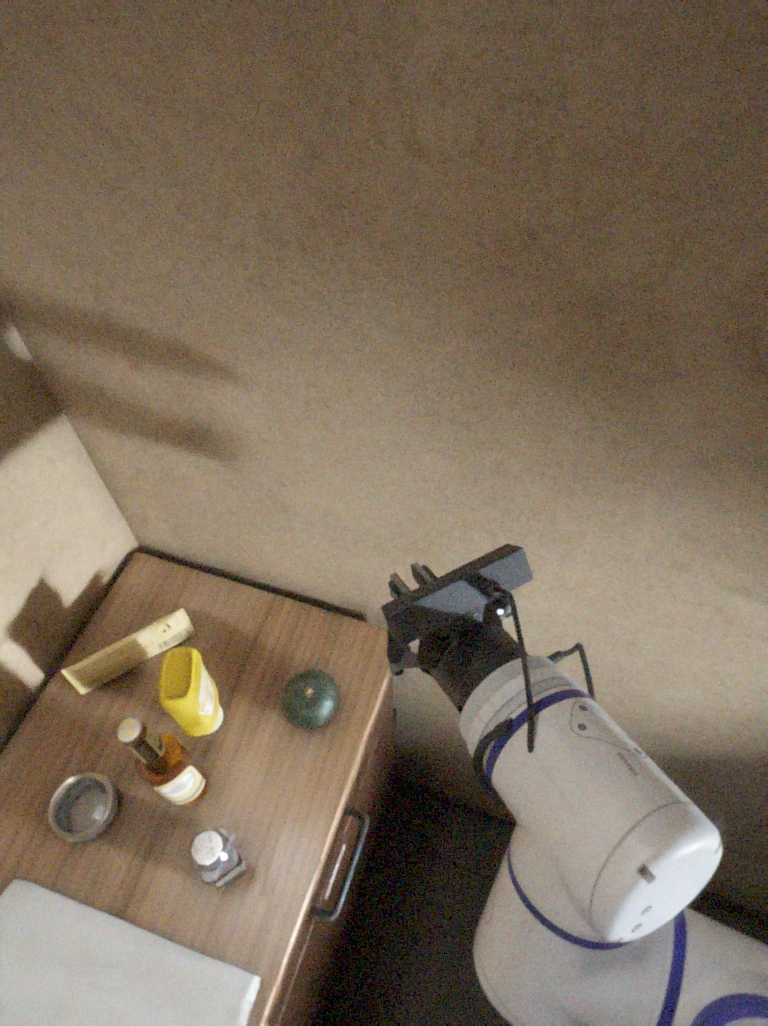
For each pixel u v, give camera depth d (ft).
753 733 2.905
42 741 2.911
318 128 1.481
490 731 1.668
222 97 1.502
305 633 3.164
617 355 1.671
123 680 3.054
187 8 1.386
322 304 1.858
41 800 2.778
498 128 1.358
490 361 1.816
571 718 1.612
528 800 1.563
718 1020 1.454
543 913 1.563
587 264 1.515
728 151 1.261
